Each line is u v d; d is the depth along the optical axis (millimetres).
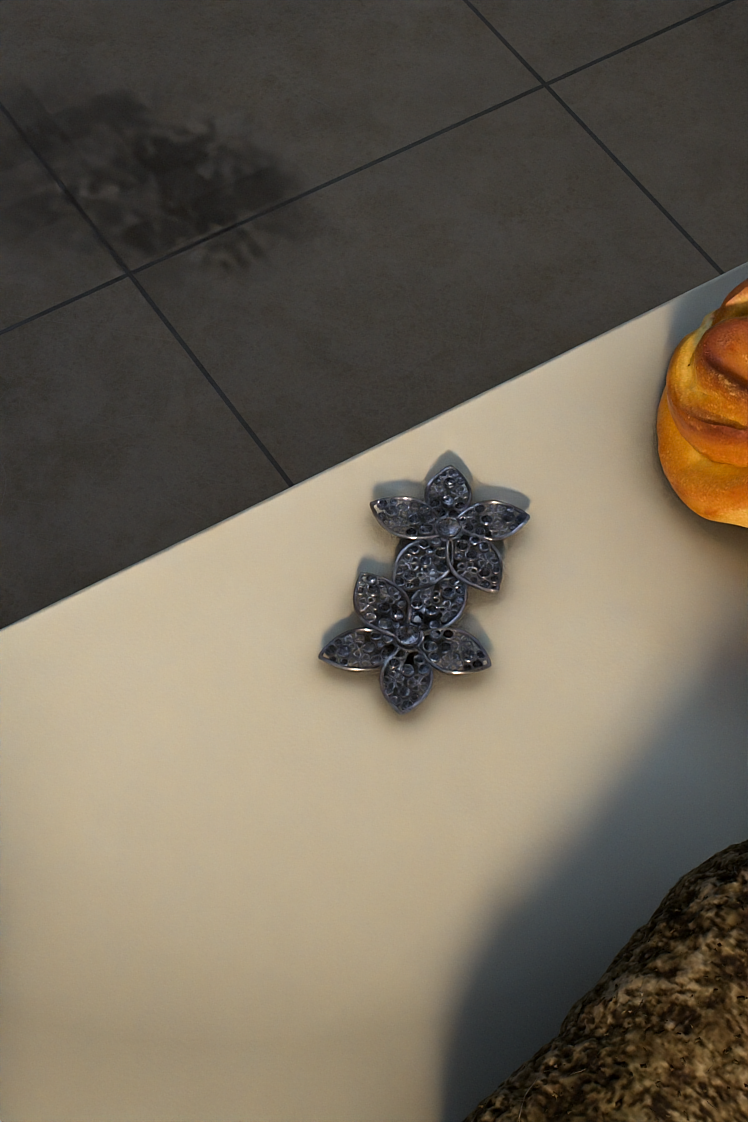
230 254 2024
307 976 837
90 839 868
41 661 909
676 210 2041
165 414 1934
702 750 883
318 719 893
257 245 2028
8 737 891
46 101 2123
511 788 876
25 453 1916
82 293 2004
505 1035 823
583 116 2101
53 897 855
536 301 1990
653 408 968
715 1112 717
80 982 837
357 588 916
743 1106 716
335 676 903
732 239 2022
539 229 2032
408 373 1952
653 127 2093
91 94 2126
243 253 2024
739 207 2041
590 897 851
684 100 2109
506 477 951
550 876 856
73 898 855
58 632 916
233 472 1902
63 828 870
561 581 924
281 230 2037
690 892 765
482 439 961
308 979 836
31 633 916
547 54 2142
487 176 2065
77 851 865
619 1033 737
